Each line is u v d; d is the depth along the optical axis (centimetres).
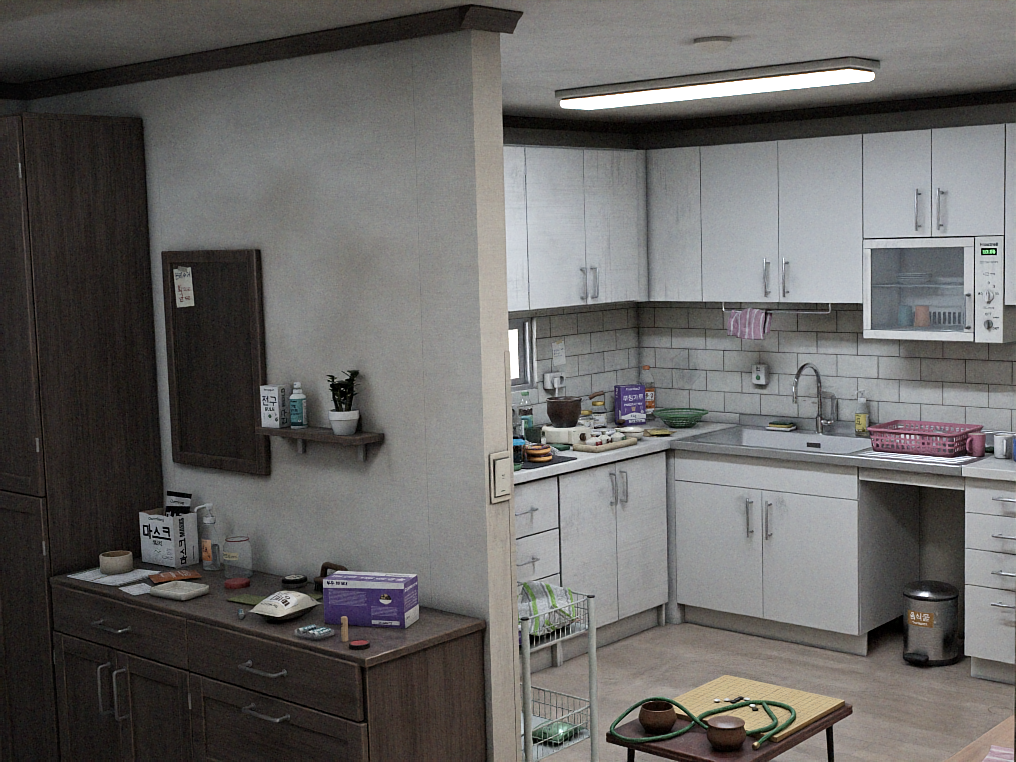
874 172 581.6
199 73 394.4
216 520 409.4
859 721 509.4
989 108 580.3
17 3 302.1
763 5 334.5
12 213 391.1
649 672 572.9
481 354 334.0
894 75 501.8
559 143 655.9
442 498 347.2
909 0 333.4
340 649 319.2
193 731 356.7
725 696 461.2
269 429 373.6
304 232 371.5
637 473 615.7
